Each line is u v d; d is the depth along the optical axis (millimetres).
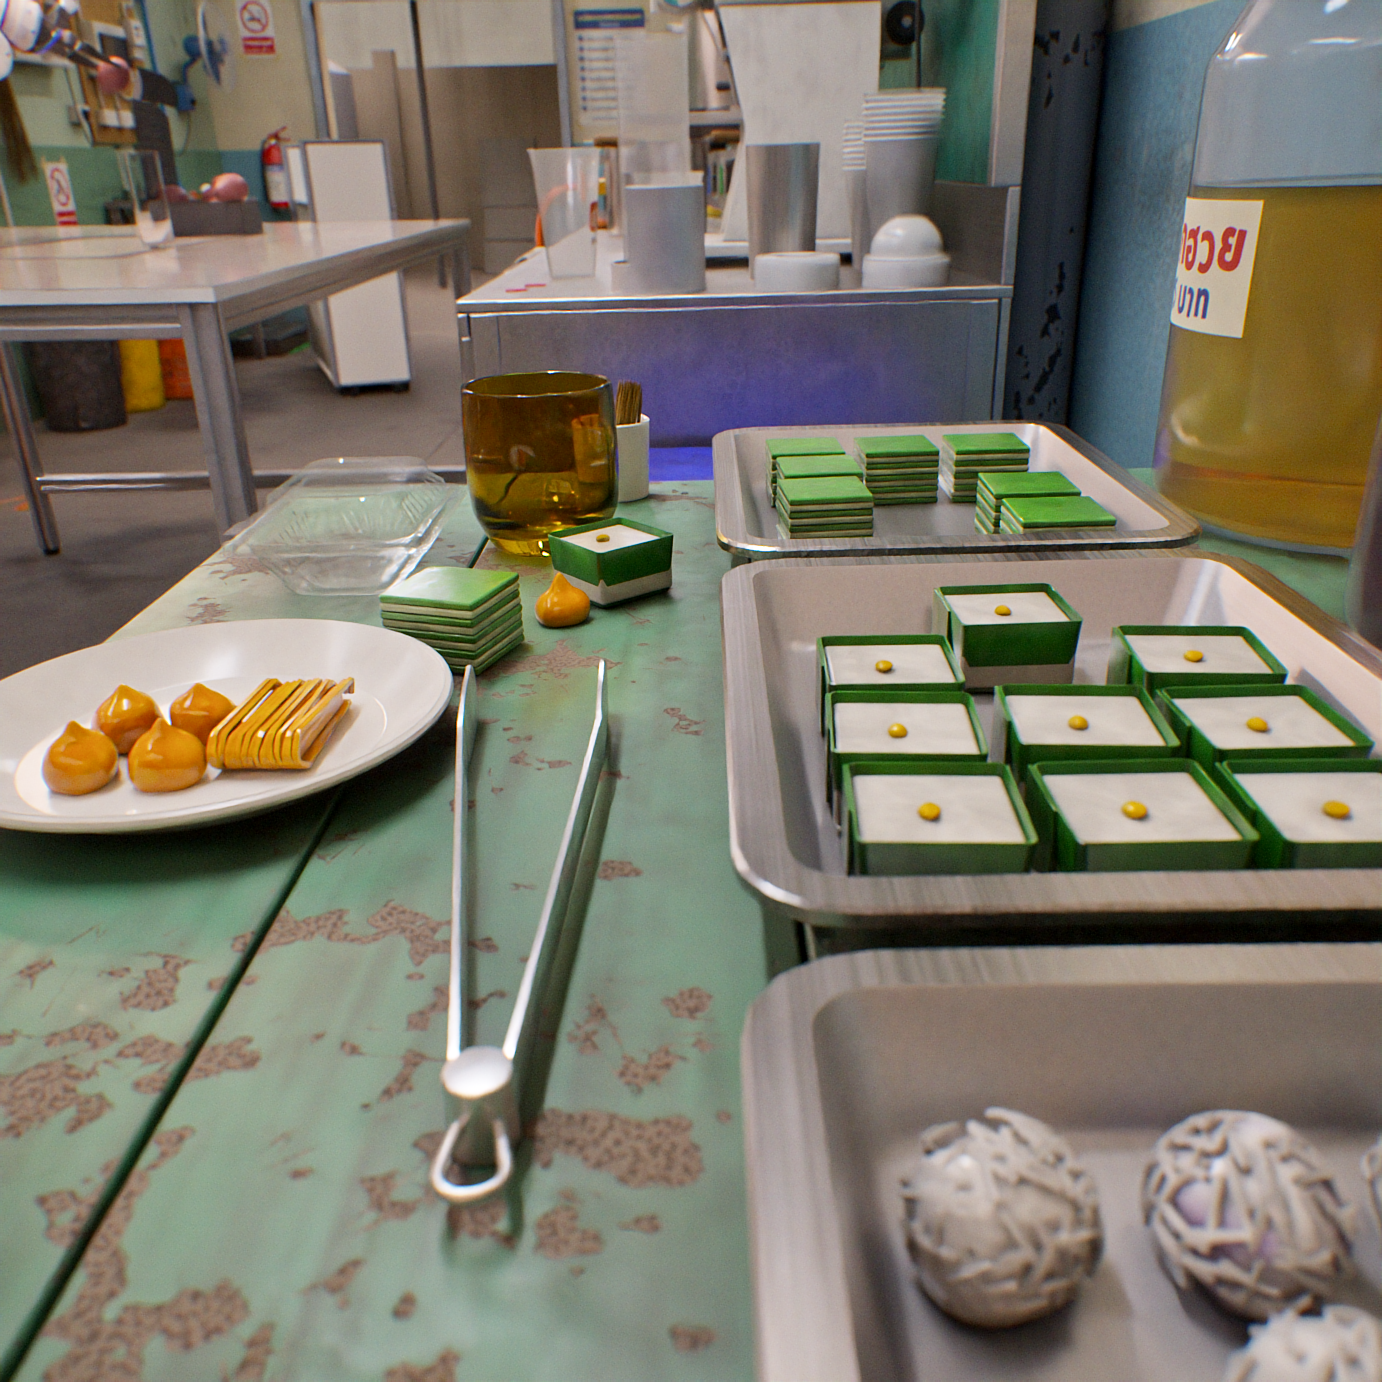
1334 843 296
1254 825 315
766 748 343
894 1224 228
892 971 248
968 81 1527
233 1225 239
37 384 5152
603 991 302
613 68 7410
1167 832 307
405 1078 275
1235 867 301
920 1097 245
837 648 428
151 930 332
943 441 725
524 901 340
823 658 412
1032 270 1479
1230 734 357
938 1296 209
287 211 7604
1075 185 1447
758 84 1643
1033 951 253
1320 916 268
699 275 1415
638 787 400
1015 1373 201
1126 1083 244
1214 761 346
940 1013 243
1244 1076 244
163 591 3200
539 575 612
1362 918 268
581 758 421
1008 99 1294
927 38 1793
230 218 2642
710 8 1799
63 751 393
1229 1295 203
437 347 7460
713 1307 219
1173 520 542
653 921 329
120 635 545
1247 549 619
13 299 1482
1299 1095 244
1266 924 288
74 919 338
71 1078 278
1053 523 550
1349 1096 244
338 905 341
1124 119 1373
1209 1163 209
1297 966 246
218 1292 225
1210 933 290
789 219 1465
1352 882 274
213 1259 232
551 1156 252
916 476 694
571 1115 263
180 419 5444
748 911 332
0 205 5243
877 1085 244
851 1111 238
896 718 374
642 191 1356
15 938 330
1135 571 494
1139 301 1332
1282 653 429
